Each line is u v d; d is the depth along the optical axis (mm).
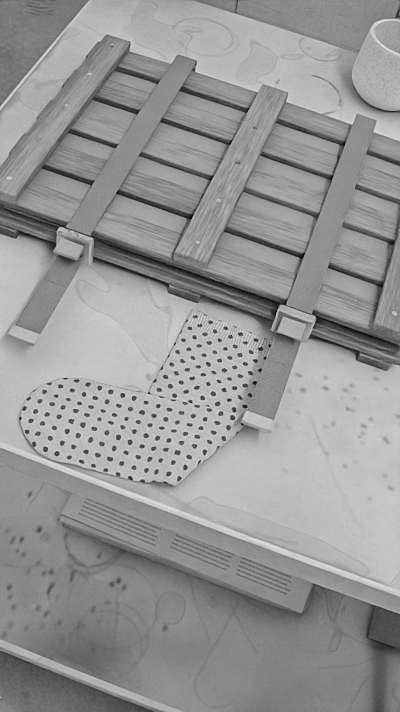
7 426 753
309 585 1342
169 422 771
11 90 2377
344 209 893
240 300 844
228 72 1083
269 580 1338
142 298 854
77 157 889
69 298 842
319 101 1075
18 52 2479
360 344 834
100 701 1490
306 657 1304
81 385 784
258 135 935
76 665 1248
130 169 890
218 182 880
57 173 880
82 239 819
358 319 815
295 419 799
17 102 996
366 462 784
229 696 1254
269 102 974
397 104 1054
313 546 729
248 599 1345
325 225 875
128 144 903
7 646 1249
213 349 828
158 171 906
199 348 826
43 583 1313
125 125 930
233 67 1090
